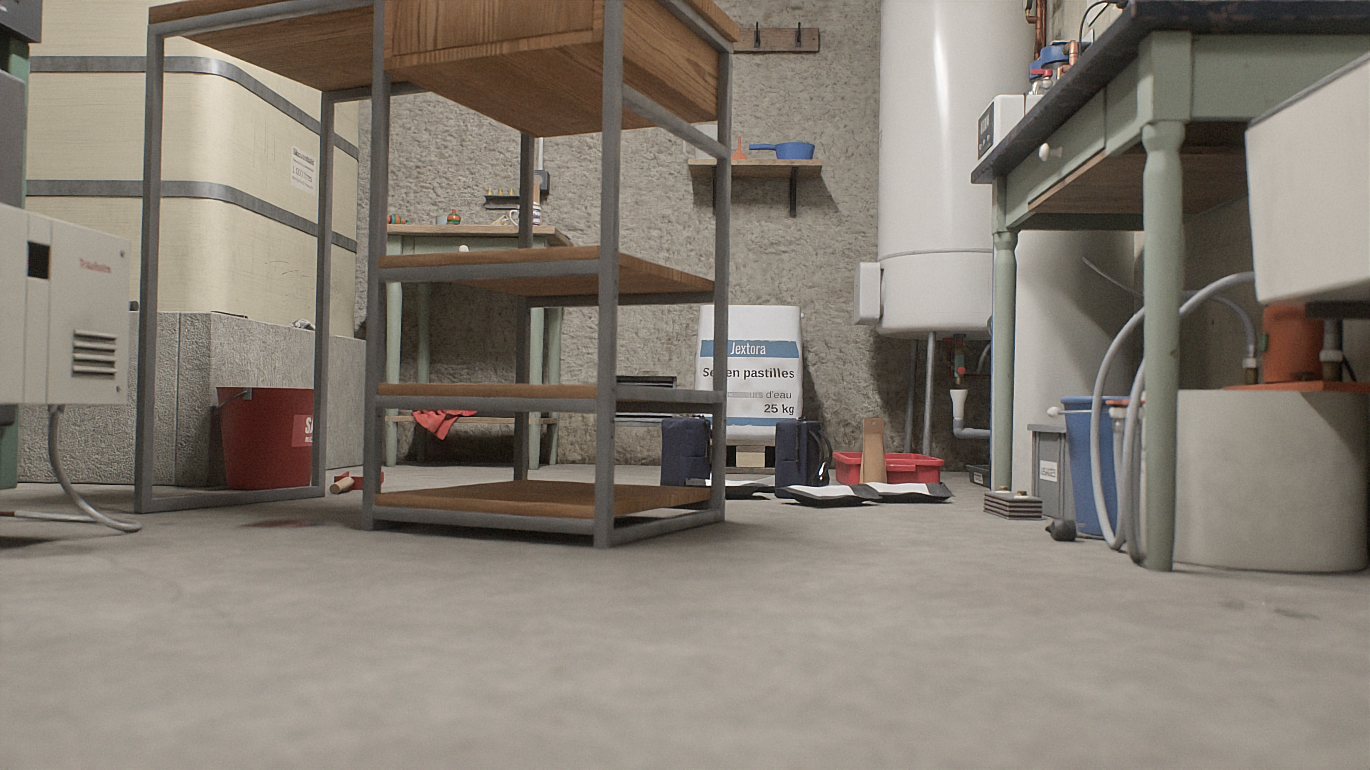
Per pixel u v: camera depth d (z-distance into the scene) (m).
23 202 1.897
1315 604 1.290
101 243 1.665
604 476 1.694
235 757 0.665
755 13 4.256
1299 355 1.667
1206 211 2.266
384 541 1.734
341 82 2.477
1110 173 1.929
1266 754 0.707
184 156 3.043
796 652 0.983
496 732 0.726
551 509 1.736
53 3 3.072
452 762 0.663
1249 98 1.558
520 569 1.459
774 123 4.246
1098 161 1.842
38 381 1.522
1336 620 1.188
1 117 1.787
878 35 4.226
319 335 2.538
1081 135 1.925
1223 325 2.358
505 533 1.873
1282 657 0.998
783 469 2.730
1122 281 2.640
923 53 3.691
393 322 3.837
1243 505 1.573
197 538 1.731
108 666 0.887
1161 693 0.859
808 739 0.722
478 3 1.807
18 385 1.481
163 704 0.779
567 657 0.948
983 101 3.632
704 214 4.251
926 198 3.672
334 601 1.198
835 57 4.240
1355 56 1.552
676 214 4.262
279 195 3.432
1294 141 1.319
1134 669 0.940
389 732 0.721
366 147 4.326
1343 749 0.720
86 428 2.809
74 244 1.598
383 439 4.128
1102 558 1.678
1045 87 3.223
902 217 3.736
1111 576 1.489
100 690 0.814
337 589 1.276
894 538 1.900
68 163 3.060
